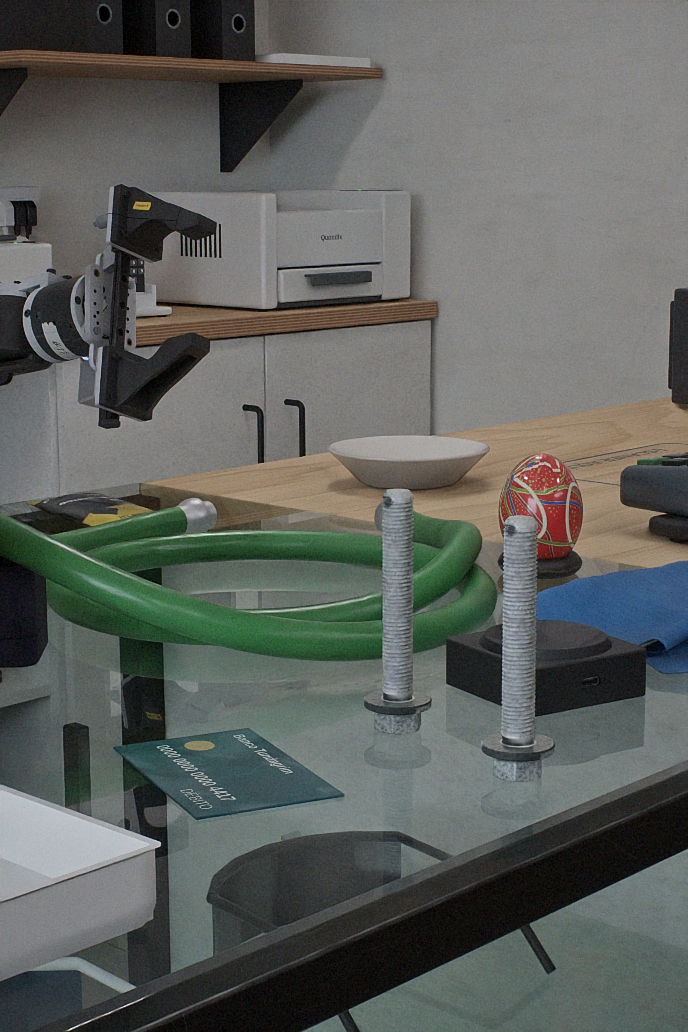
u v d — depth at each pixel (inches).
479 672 29.62
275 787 25.42
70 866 21.74
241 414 117.69
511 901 23.49
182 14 116.46
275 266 119.41
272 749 27.08
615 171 118.61
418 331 129.00
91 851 21.43
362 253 125.05
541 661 28.90
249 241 119.26
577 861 24.45
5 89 114.48
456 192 127.66
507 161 124.34
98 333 51.58
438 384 131.09
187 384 114.07
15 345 53.75
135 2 116.04
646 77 116.11
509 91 123.44
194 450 115.15
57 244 126.04
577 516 38.21
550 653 29.04
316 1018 21.04
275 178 139.26
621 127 117.86
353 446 51.11
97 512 43.53
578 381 122.80
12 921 19.20
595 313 121.14
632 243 118.47
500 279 126.08
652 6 115.13
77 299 51.78
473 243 127.25
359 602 33.43
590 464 52.97
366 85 131.90
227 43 119.61
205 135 134.46
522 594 25.35
